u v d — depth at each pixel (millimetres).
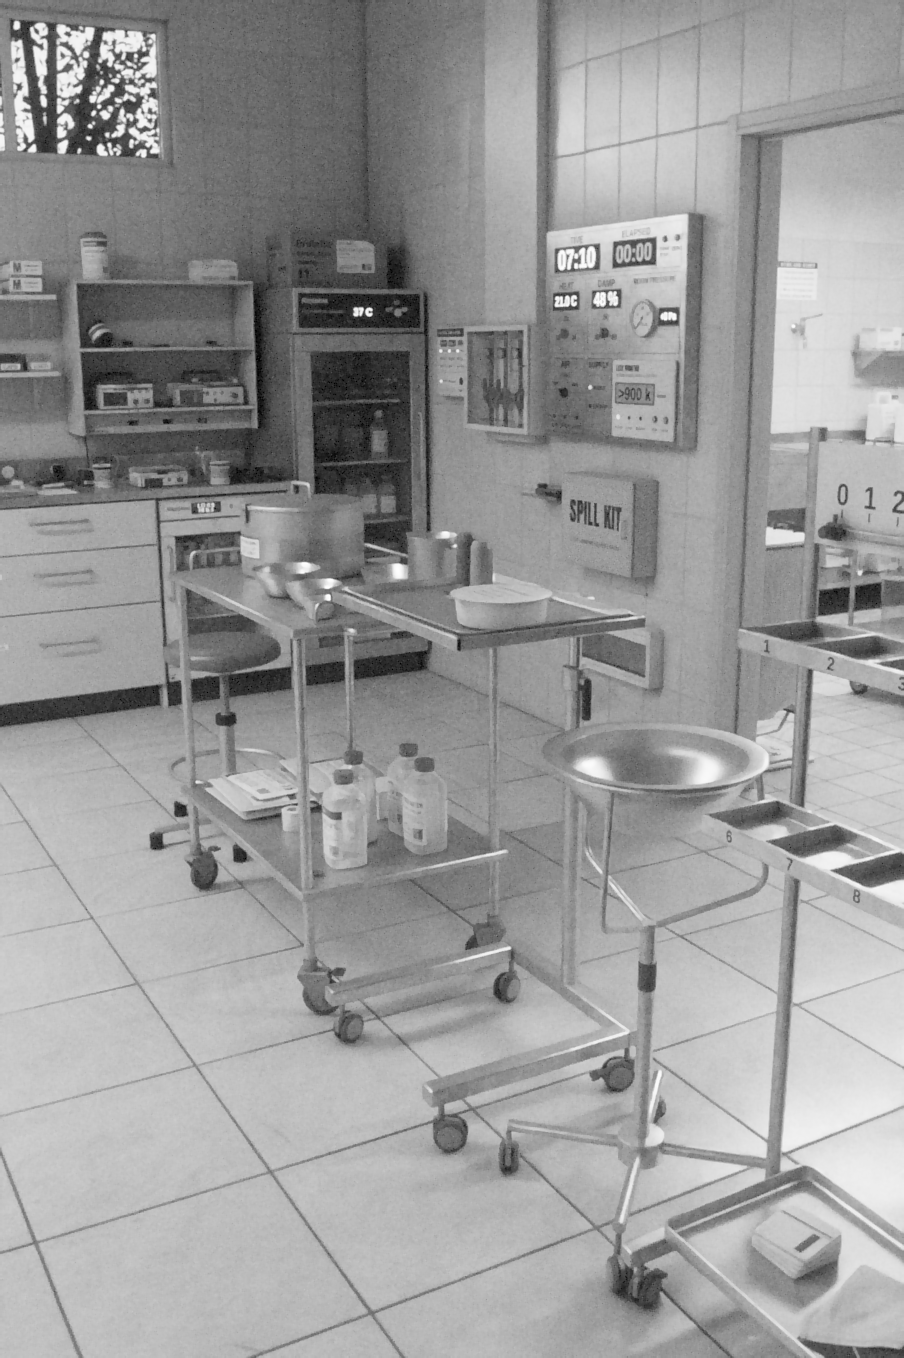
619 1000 2993
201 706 5479
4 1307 2018
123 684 5333
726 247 3970
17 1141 2457
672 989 3042
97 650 5253
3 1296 2042
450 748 4888
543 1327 1979
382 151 5854
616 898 3556
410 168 5648
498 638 2220
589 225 4580
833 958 3186
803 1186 2097
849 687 5718
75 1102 2589
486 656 5585
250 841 3147
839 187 7369
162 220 5608
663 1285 2068
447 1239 2184
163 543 5314
